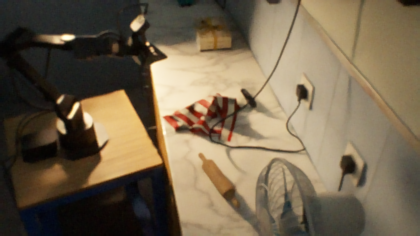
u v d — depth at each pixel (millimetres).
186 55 1867
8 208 2222
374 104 973
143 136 1610
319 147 1302
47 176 1448
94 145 1556
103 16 2684
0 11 2539
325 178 1285
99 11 2659
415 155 849
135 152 1542
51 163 1496
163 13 2184
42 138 1515
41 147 1491
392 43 880
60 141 1531
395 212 941
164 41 1961
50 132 1540
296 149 1412
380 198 995
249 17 1875
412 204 877
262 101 1614
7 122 1665
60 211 1896
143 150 1551
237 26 2097
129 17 2722
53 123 1663
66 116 1473
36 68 2809
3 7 2528
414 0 691
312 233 722
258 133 1472
